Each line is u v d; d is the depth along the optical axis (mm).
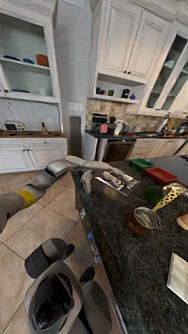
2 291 606
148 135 1757
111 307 528
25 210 1097
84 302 269
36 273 290
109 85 1445
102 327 230
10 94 1041
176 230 278
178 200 384
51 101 1184
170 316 156
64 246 417
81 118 1660
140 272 197
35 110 1406
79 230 952
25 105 1322
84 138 1980
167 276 195
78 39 1069
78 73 1266
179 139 1976
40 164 1659
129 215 288
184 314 158
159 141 1835
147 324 148
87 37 1077
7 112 1331
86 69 1260
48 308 182
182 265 206
